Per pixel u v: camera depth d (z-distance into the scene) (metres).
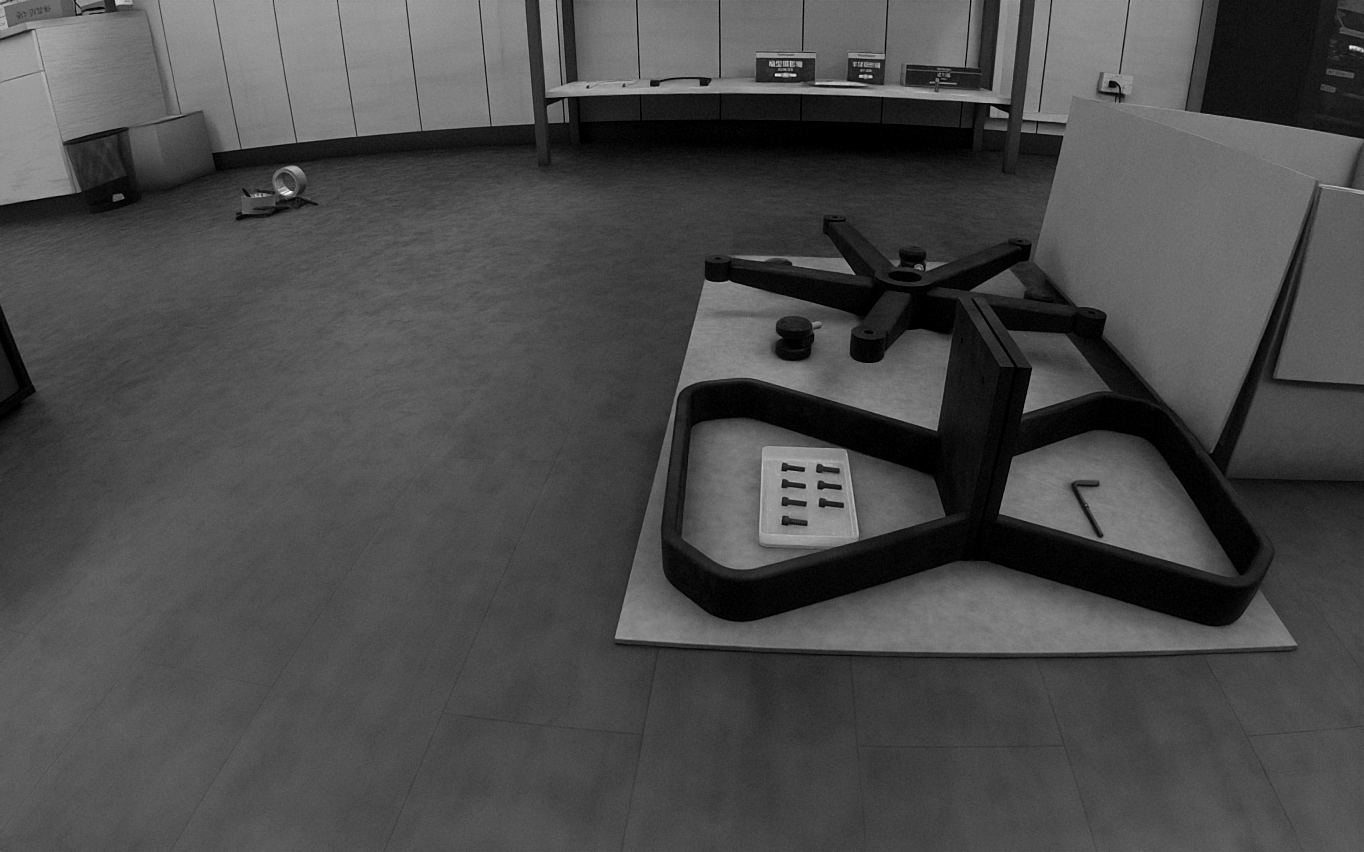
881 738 0.488
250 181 2.533
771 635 0.570
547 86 2.663
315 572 0.642
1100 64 2.413
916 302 1.069
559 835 0.428
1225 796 0.419
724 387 0.843
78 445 0.845
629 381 0.967
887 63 2.513
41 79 2.102
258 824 0.419
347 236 1.680
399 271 1.412
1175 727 0.474
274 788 0.444
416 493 0.752
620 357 1.031
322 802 0.438
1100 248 1.038
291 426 0.879
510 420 0.883
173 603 0.597
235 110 2.771
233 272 1.484
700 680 0.539
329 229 1.756
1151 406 0.790
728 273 1.106
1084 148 1.103
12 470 0.791
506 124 2.749
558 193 1.964
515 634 0.581
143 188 2.609
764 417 0.852
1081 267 1.102
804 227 1.611
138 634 0.561
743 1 2.450
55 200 2.403
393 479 0.775
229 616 0.587
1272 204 0.639
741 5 2.458
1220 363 0.723
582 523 0.707
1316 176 1.148
